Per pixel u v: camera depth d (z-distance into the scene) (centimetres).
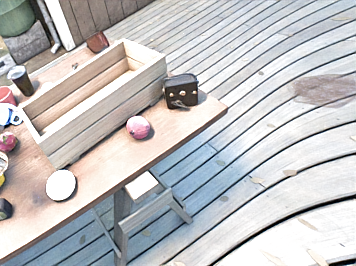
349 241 108.4
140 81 80.7
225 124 155.4
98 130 81.8
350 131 132.7
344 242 108.2
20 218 76.0
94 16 286.3
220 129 154.3
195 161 145.7
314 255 106.1
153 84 84.3
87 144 82.4
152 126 83.4
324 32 182.5
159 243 121.2
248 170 130.2
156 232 125.5
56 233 144.2
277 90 158.5
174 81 79.2
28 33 300.3
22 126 107.3
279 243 108.7
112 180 74.4
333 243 108.1
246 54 191.1
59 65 133.4
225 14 238.3
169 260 116.0
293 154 129.2
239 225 114.7
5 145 92.2
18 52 306.6
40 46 314.5
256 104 158.7
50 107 93.9
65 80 91.2
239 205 120.3
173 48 229.4
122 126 87.8
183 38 234.8
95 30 295.6
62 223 71.6
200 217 122.8
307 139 132.8
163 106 87.9
